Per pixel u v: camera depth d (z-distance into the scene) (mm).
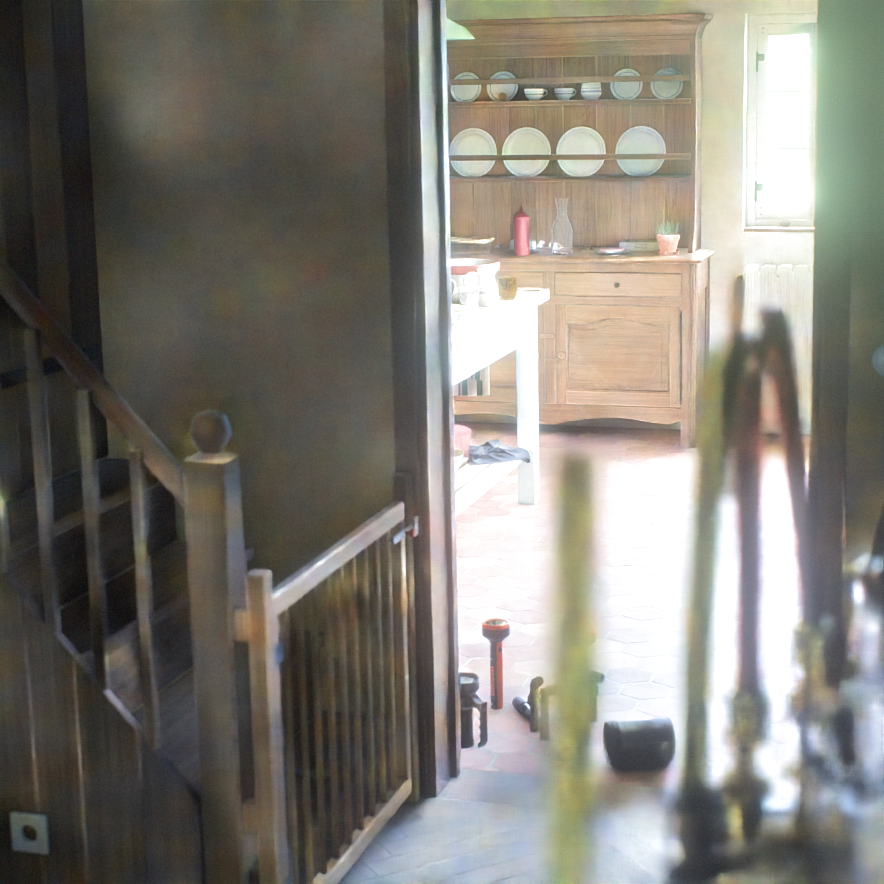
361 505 4363
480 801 4433
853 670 4082
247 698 3551
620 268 8471
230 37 4222
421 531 4326
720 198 8716
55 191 4223
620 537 6933
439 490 4381
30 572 3832
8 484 4071
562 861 727
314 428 4359
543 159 8744
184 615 4143
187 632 4162
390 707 4267
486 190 9038
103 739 3596
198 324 4395
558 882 730
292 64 4190
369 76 4140
